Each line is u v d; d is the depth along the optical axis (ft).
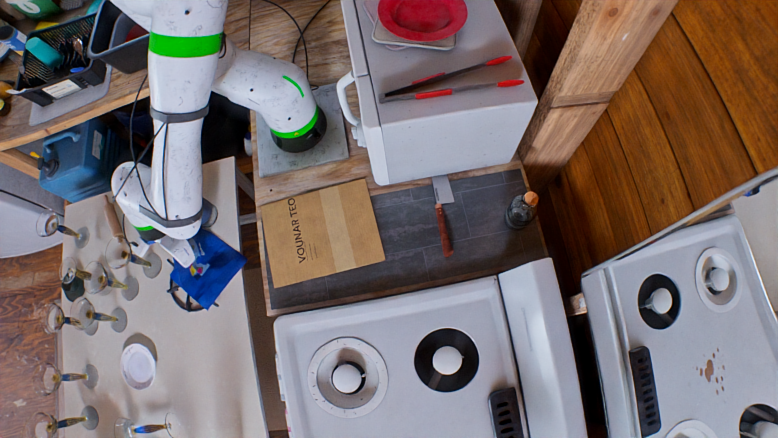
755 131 1.412
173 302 3.887
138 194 2.398
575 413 2.574
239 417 3.549
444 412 2.940
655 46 1.954
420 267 3.304
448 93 2.560
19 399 5.845
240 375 3.664
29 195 5.273
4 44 4.276
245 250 6.446
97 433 3.502
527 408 2.863
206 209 3.855
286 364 3.047
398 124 2.559
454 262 3.302
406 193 3.481
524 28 3.592
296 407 2.951
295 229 3.427
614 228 3.004
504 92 2.577
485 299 3.163
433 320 3.140
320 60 3.921
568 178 3.713
